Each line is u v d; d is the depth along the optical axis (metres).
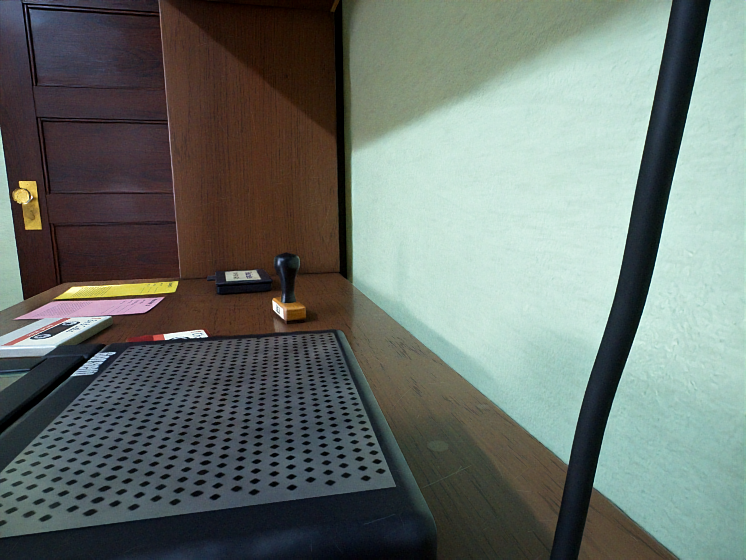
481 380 0.364
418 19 0.457
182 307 0.552
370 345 0.403
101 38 1.640
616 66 0.216
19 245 1.680
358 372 0.169
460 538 0.174
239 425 0.129
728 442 0.173
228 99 0.721
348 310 0.530
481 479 0.210
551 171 0.267
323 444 0.118
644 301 0.091
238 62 0.716
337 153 0.841
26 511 0.094
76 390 0.155
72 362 0.182
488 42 0.328
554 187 0.265
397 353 0.382
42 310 0.540
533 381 0.295
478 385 0.370
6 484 0.103
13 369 0.176
